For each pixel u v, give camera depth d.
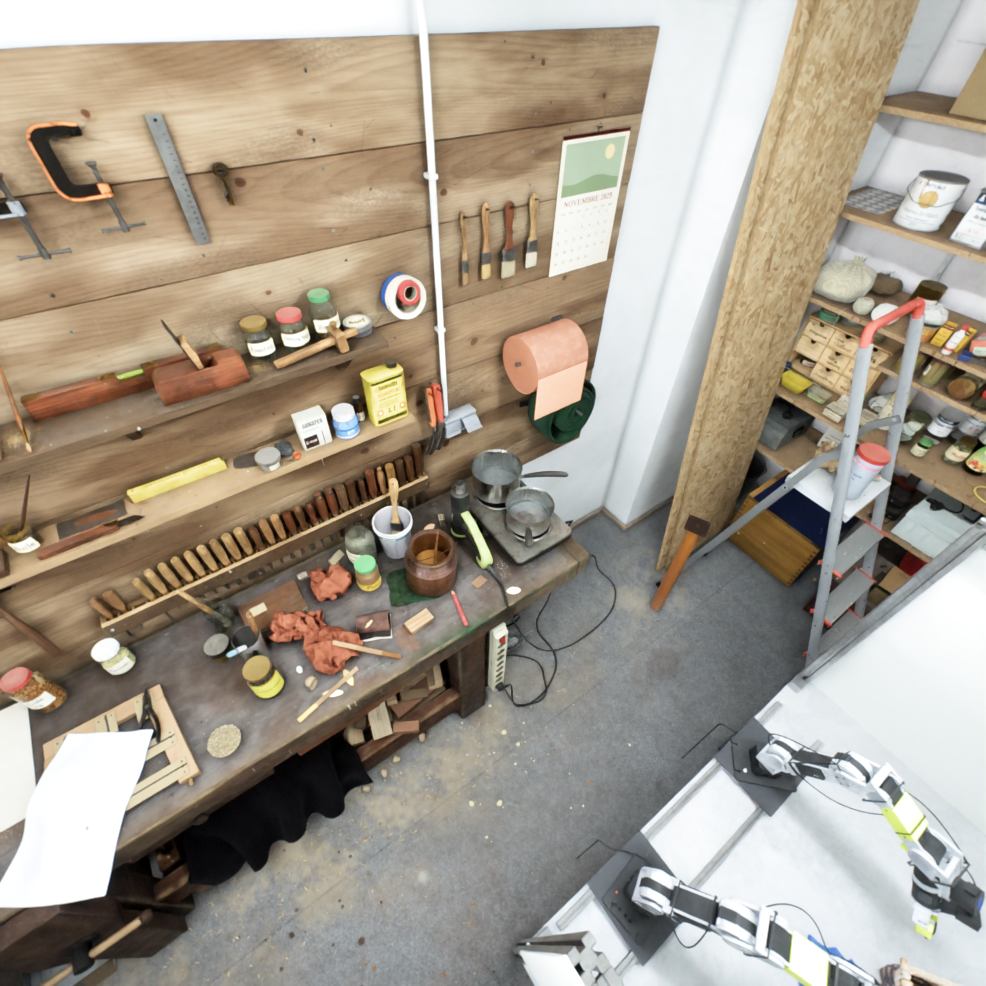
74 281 0.985
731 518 3.224
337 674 1.583
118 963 1.770
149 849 1.449
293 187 1.103
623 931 1.269
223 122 0.967
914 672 1.420
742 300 1.917
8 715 1.464
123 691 1.522
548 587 1.882
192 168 0.983
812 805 1.496
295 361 1.235
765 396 2.501
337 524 1.797
